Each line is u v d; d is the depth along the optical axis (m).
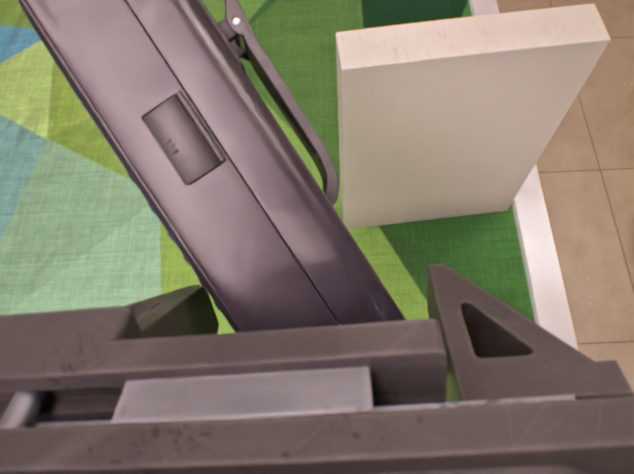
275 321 0.119
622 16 1.501
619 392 0.094
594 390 0.095
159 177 0.117
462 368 0.104
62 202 0.534
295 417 0.071
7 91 0.602
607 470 0.064
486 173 0.423
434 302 0.126
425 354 0.077
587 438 0.062
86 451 0.071
